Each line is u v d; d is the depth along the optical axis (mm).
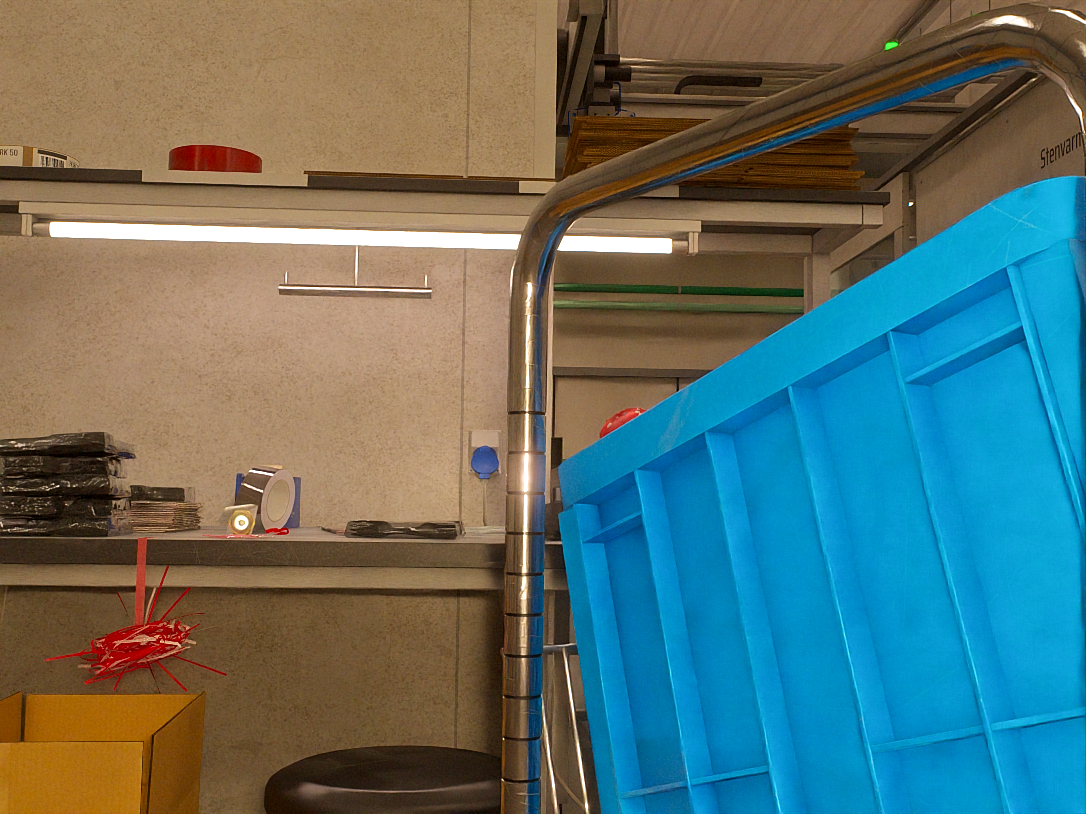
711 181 2352
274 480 2145
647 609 841
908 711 645
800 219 2374
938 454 629
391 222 2328
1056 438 557
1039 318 573
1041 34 475
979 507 614
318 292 2410
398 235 2334
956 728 619
